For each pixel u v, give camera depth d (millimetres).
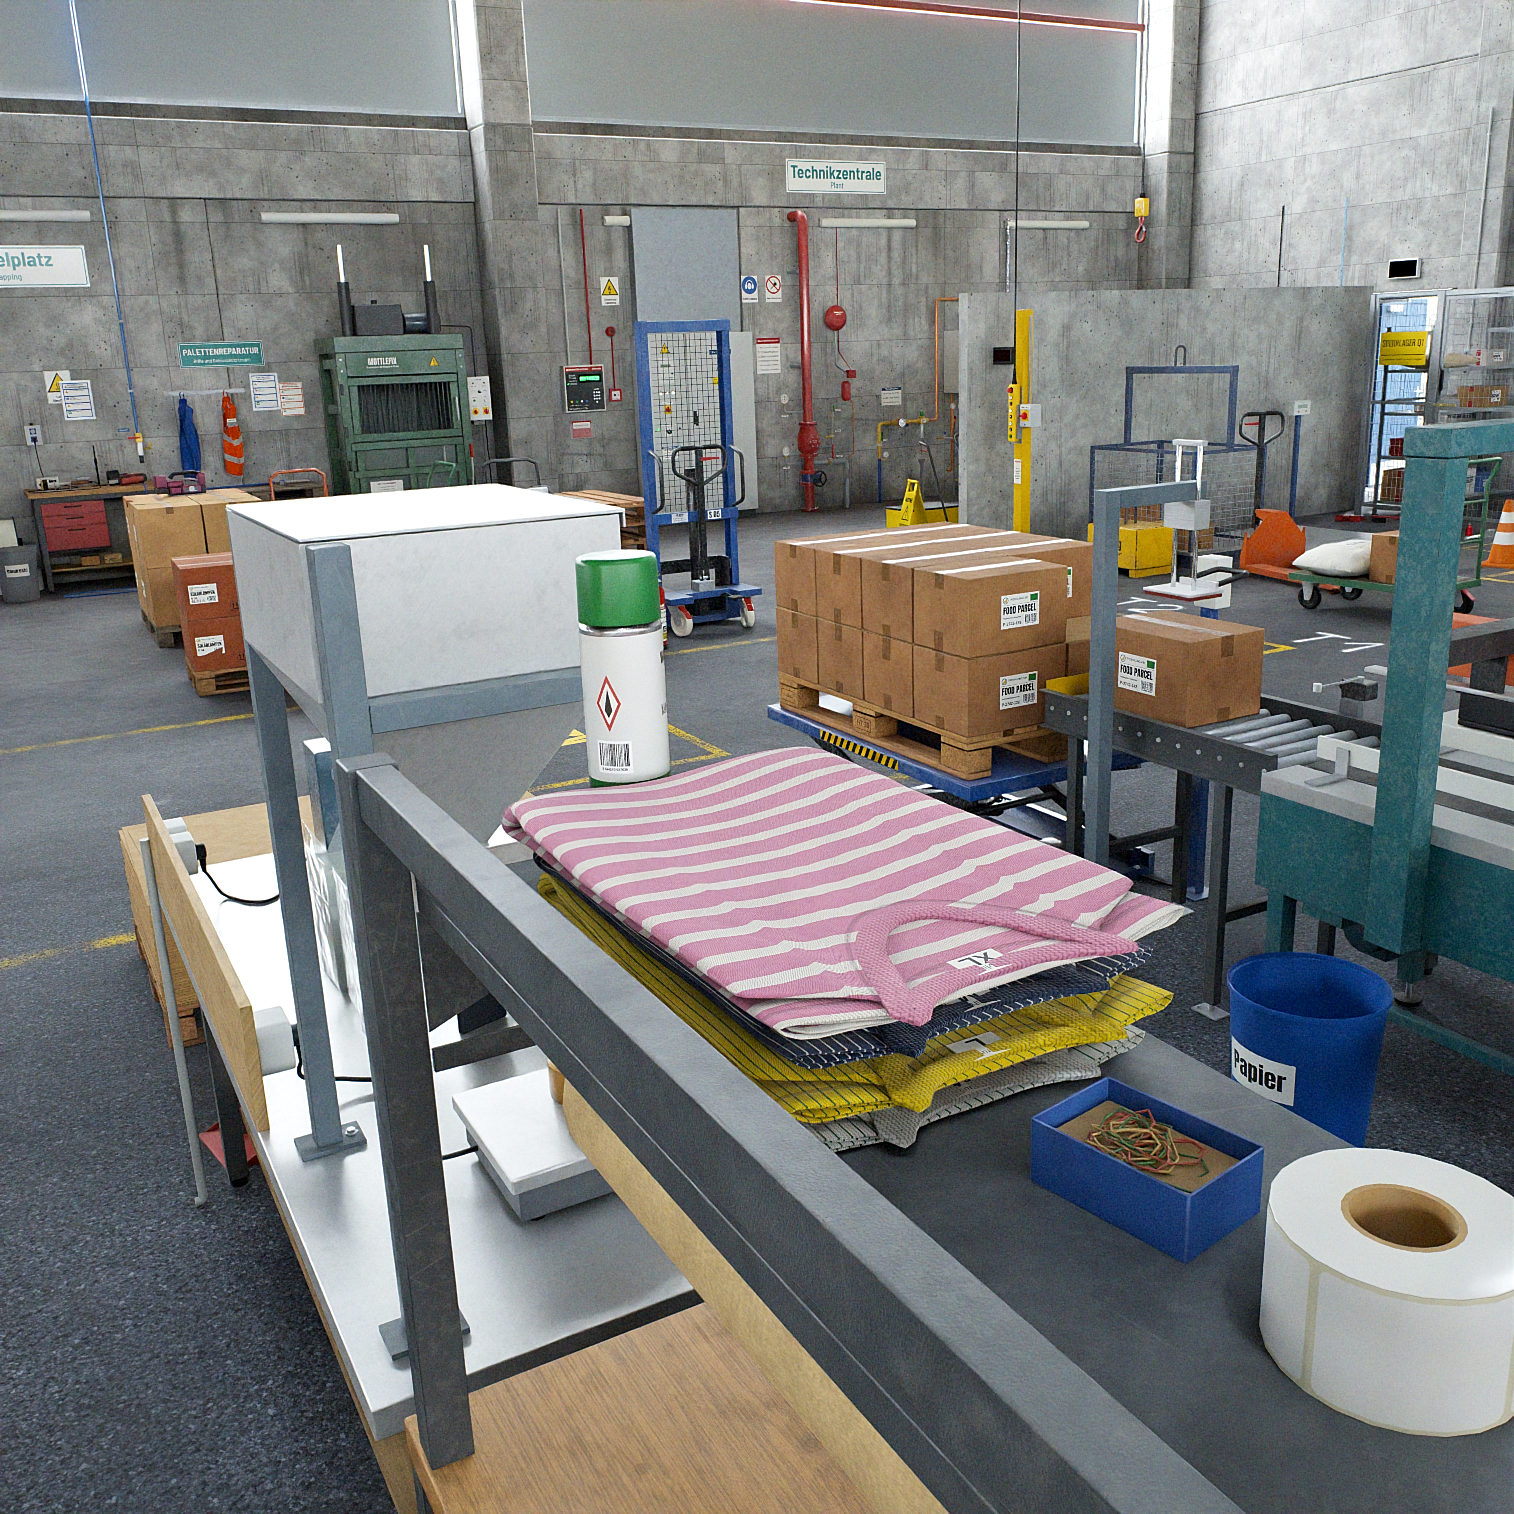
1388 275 15382
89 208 12254
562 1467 1249
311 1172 1937
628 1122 769
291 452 13512
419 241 13654
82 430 12607
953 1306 453
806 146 15370
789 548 5214
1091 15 16961
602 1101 801
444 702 1437
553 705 1497
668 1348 1393
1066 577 4482
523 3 13744
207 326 12913
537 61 13930
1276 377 13563
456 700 1443
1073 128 17196
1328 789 3391
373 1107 2100
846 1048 697
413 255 13656
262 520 1545
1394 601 3034
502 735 1580
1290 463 13916
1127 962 786
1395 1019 3359
